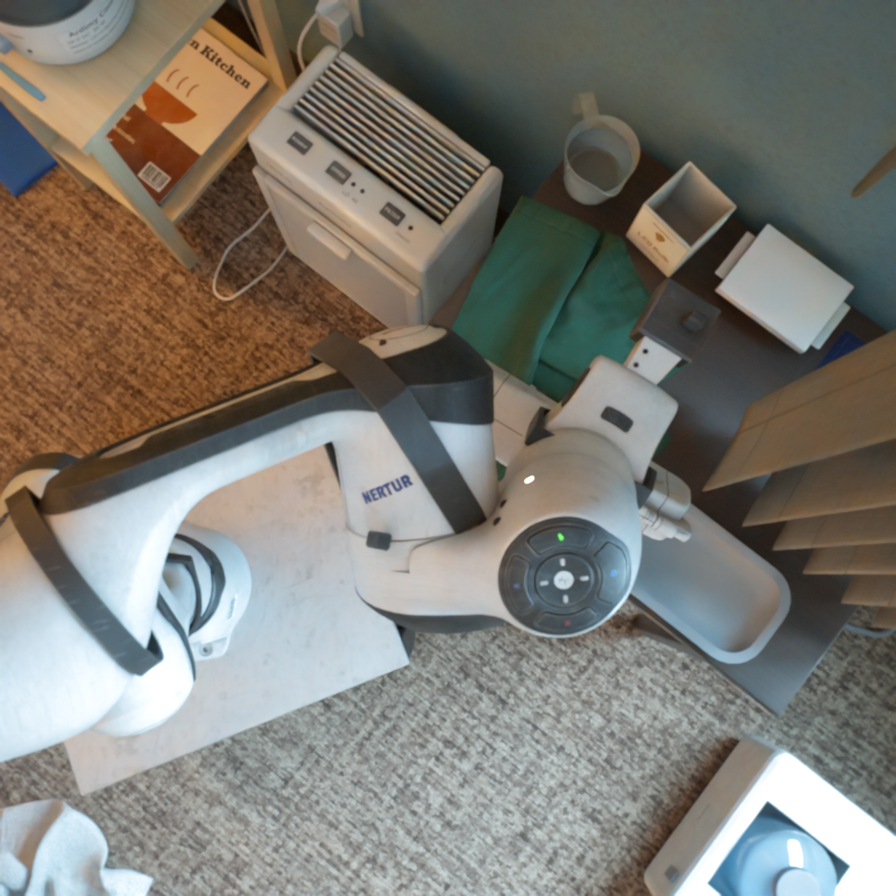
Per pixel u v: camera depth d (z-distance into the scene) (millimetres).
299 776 1568
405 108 1238
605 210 1069
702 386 1043
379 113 1237
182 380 1653
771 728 1579
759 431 896
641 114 1056
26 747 470
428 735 1577
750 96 902
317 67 1242
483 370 539
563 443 596
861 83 791
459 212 1216
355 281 1487
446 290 1422
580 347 1026
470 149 1227
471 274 1059
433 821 1559
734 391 1043
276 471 1183
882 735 1578
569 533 491
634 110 1059
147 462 478
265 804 1563
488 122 1340
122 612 472
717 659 989
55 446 1638
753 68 866
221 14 1671
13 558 465
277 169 1257
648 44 941
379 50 1382
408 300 1333
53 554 460
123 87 1172
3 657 445
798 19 778
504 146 1372
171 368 1656
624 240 1065
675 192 1045
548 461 557
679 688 1587
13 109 1397
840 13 743
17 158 1688
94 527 467
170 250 1596
